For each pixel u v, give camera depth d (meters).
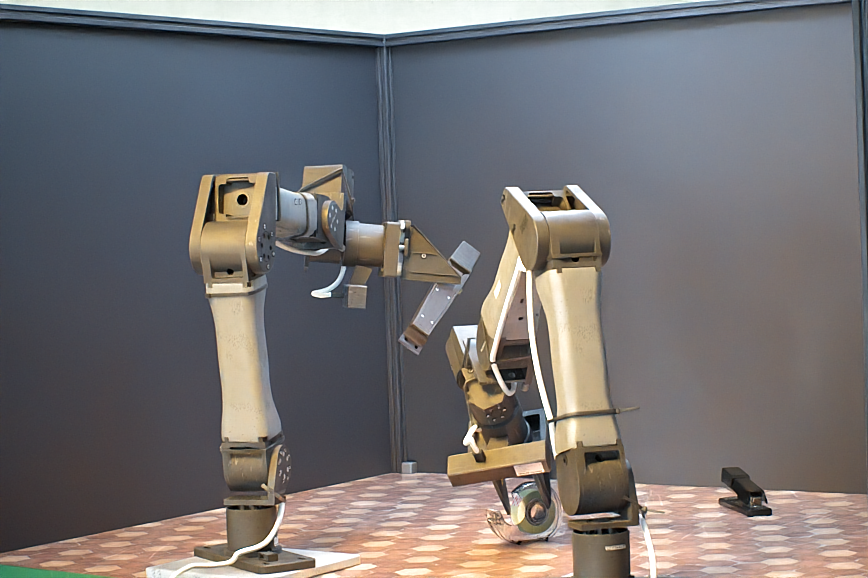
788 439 2.907
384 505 2.933
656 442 3.035
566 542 2.537
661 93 3.001
